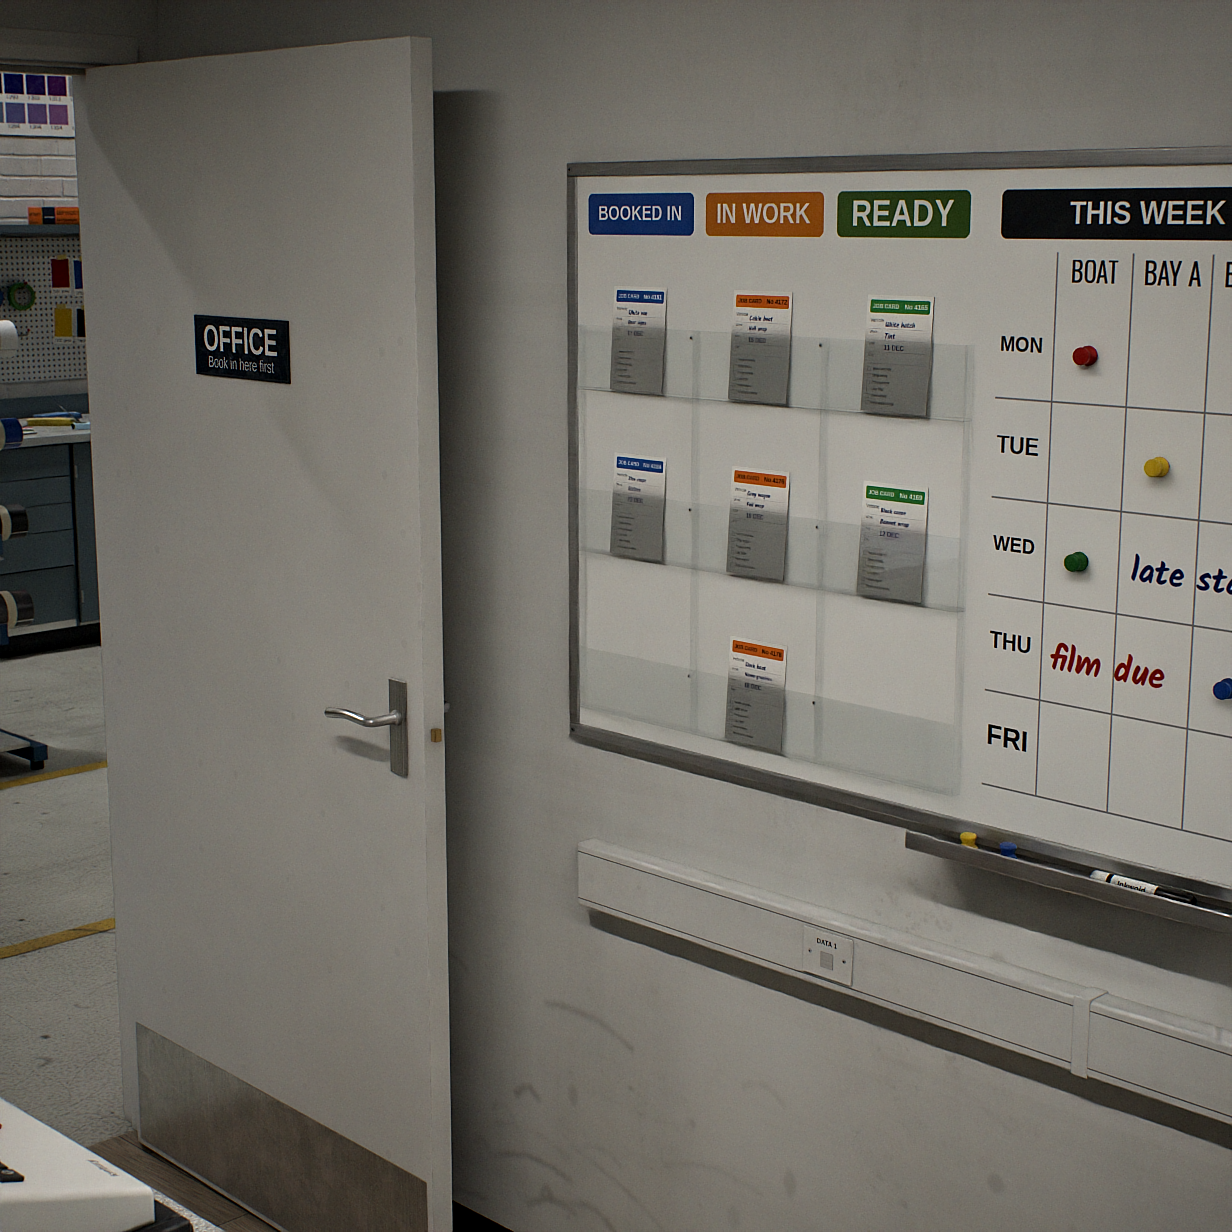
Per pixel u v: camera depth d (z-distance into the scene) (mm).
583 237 3012
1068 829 2549
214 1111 3792
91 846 5930
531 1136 3408
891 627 2704
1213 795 2399
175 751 3726
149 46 3727
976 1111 2733
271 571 3415
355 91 3072
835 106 2670
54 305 9082
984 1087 2717
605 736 3119
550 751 3242
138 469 3690
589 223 2999
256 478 3411
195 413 3524
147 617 3737
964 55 2520
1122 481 2428
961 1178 2767
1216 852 2407
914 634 2678
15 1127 1667
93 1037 4560
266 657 3461
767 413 2806
